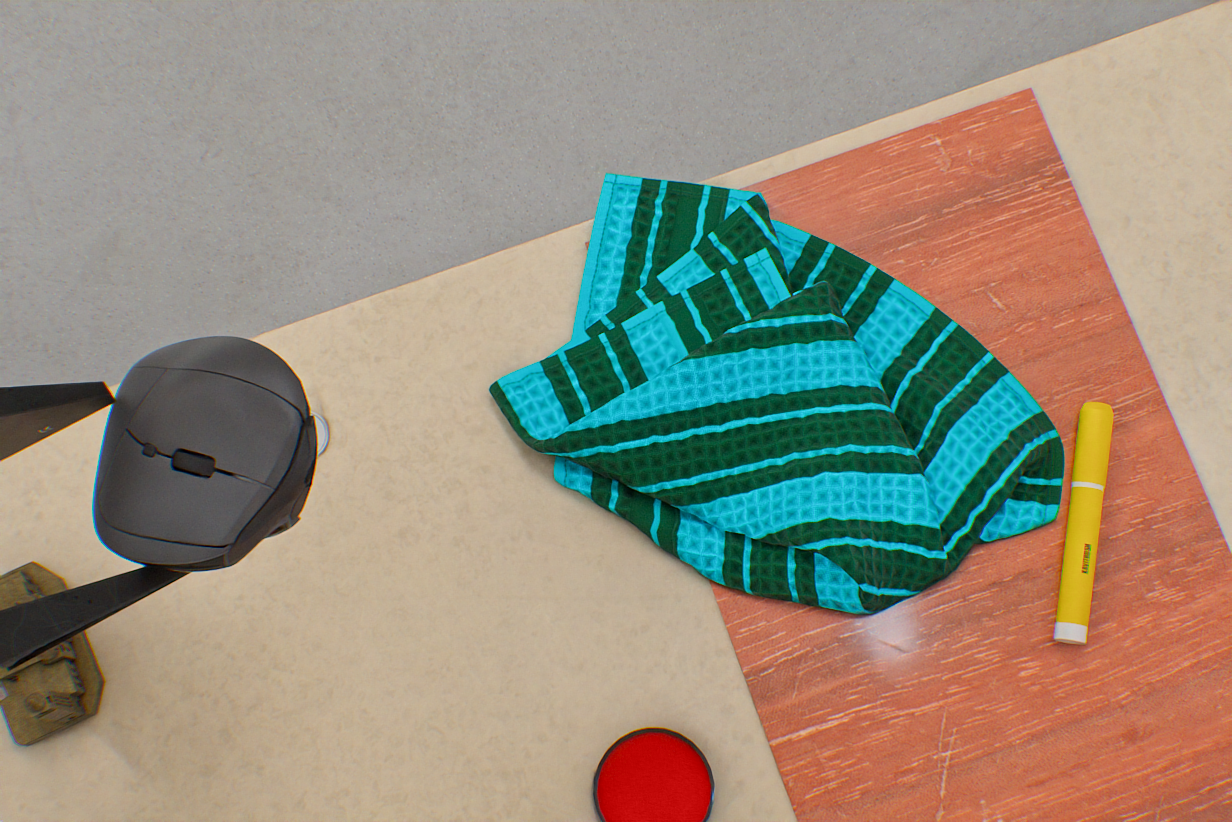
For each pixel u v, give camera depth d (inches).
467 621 36.46
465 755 35.91
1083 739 35.86
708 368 36.22
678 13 69.99
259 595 36.57
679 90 69.33
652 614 36.48
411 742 35.96
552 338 37.68
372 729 36.02
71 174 68.67
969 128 38.53
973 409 36.70
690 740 35.41
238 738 35.98
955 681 36.11
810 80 69.41
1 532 36.85
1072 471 36.99
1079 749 35.82
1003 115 38.59
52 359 67.17
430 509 36.93
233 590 36.60
